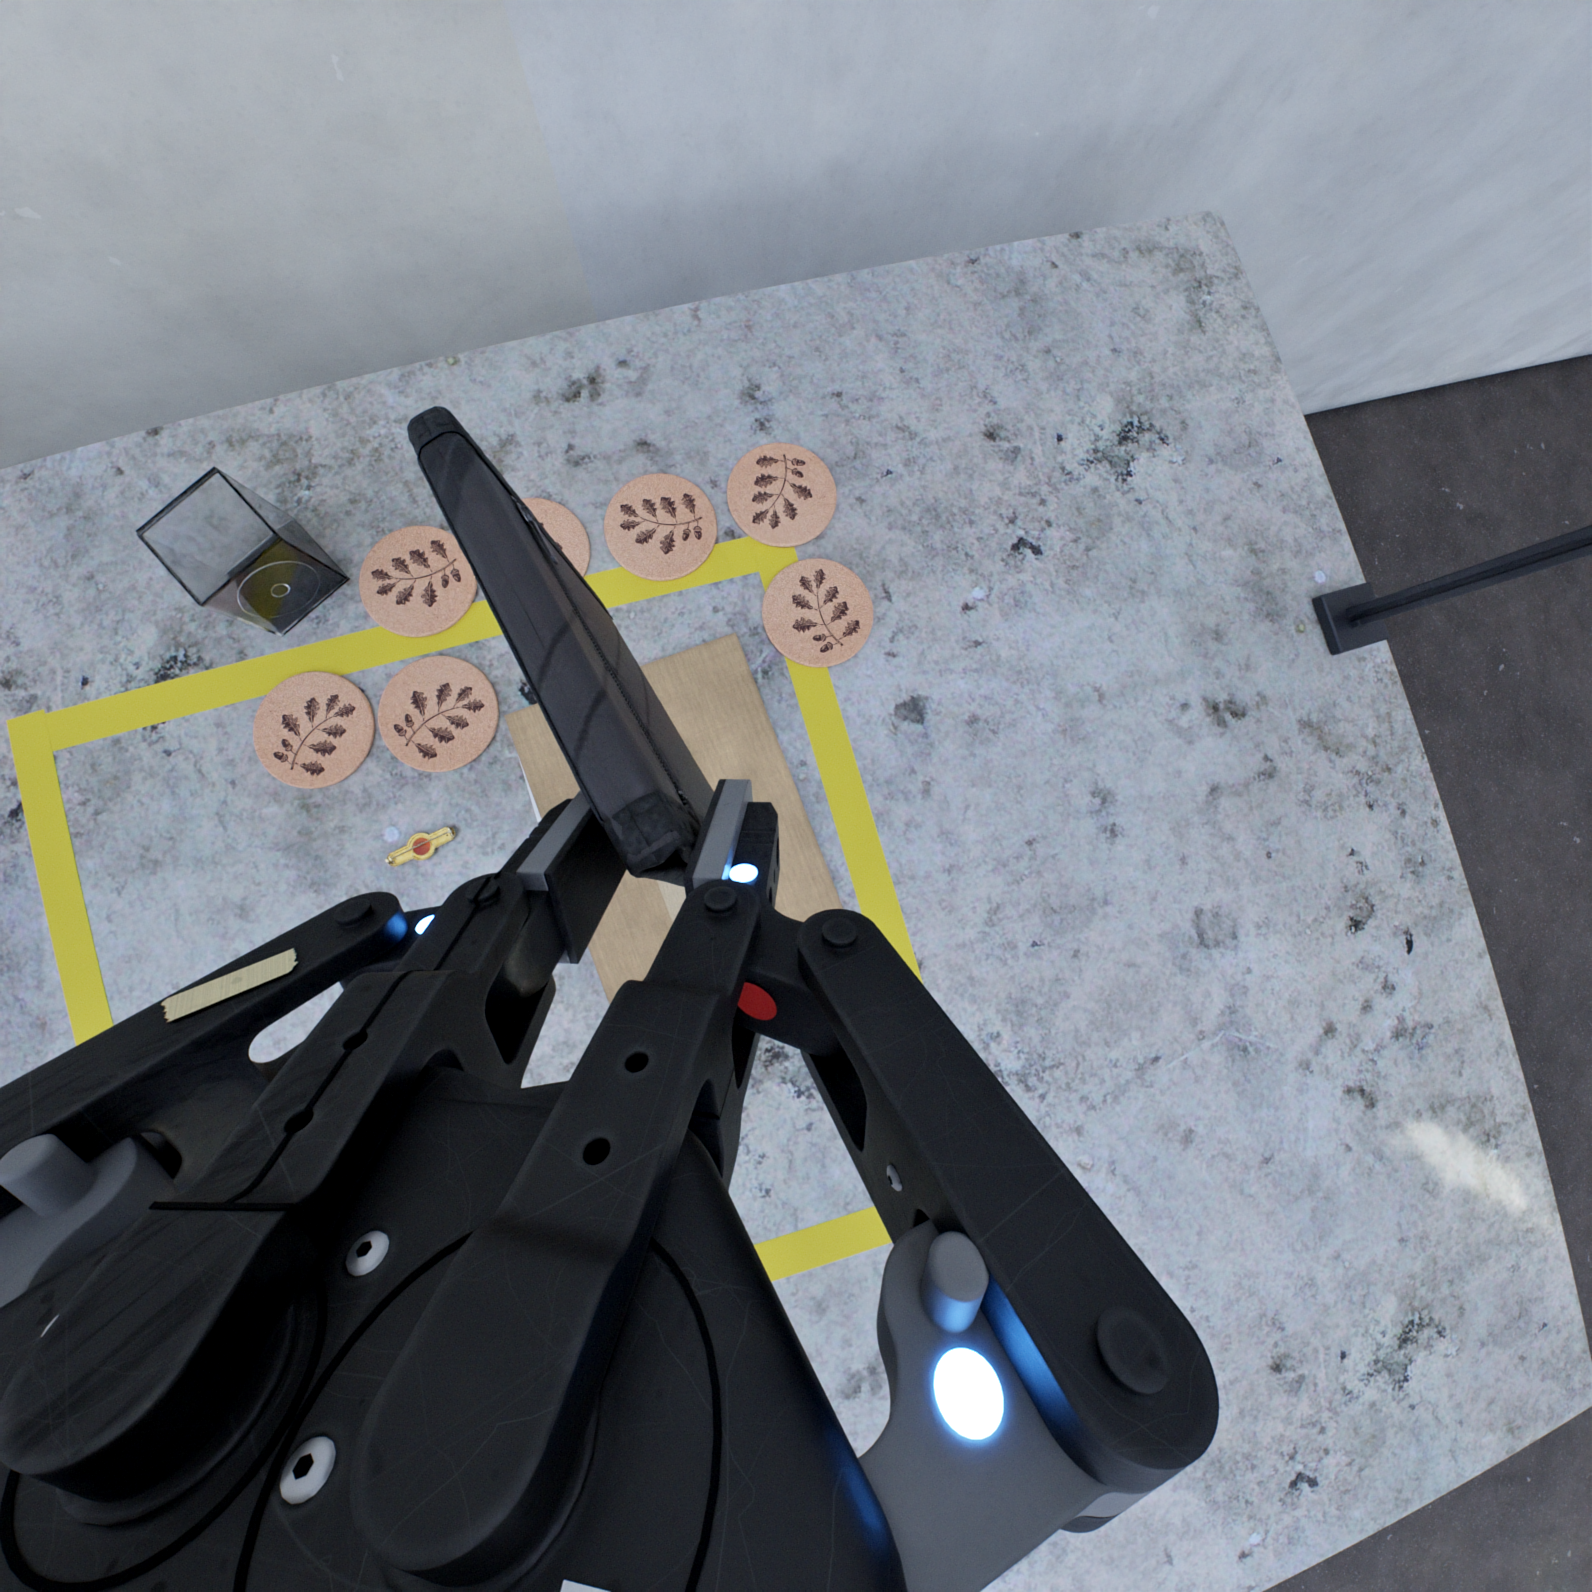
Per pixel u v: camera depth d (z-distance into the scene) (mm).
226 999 72
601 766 104
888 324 532
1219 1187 483
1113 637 520
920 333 534
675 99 472
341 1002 65
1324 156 694
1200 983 498
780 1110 466
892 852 490
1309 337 1120
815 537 509
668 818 101
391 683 470
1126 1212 476
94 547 468
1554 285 1148
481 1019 76
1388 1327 482
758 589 502
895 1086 60
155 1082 64
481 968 77
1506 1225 497
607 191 529
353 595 479
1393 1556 1259
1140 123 597
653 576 491
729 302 524
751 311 524
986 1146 54
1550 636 1501
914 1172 56
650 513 496
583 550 489
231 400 619
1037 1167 52
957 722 503
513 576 119
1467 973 516
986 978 486
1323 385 1353
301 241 492
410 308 583
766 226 608
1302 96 606
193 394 598
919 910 487
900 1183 60
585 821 110
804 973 78
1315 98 611
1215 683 523
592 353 511
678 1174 54
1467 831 1432
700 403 513
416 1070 62
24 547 464
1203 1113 488
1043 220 692
